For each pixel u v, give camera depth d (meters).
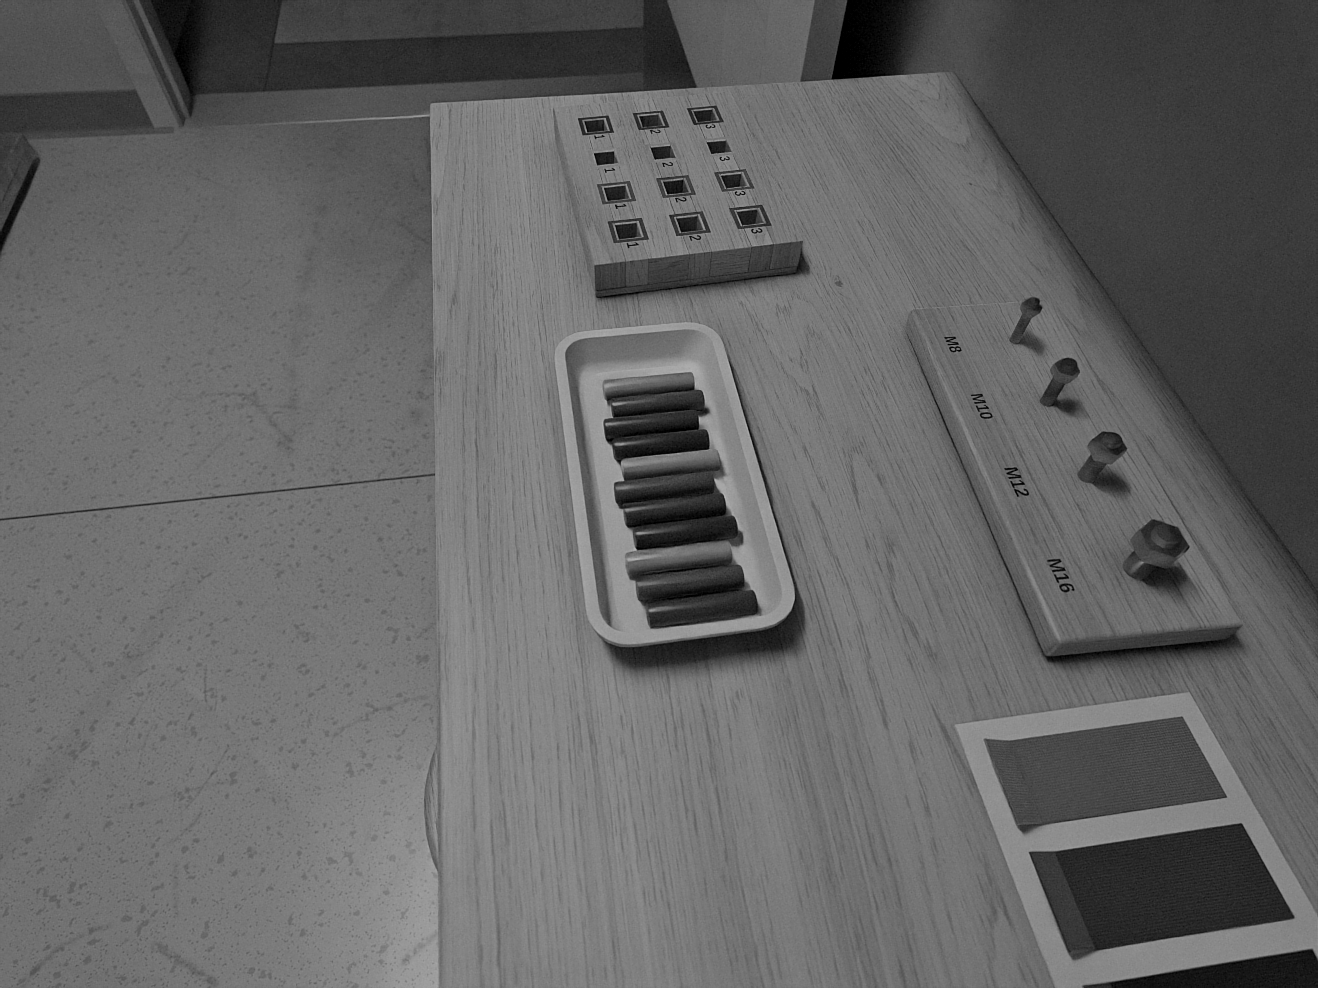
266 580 1.427
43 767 1.239
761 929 0.446
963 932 0.448
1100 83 0.733
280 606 1.399
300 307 1.816
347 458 1.582
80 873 1.158
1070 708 0.520
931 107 0.919
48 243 1.913
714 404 0.651
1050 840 0.475
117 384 1.674
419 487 1.547
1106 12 0.717
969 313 0.691
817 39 1.006
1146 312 0.706
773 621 0.518
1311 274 0.557
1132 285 0.719
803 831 0.475
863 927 0.448
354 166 2.117
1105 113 0.730
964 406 0.631
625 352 0.672
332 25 2.520
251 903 1.141
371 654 1.353
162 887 1.150
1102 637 0.523
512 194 0.812
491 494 0.605
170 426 1.616
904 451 0.638
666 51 1.877
